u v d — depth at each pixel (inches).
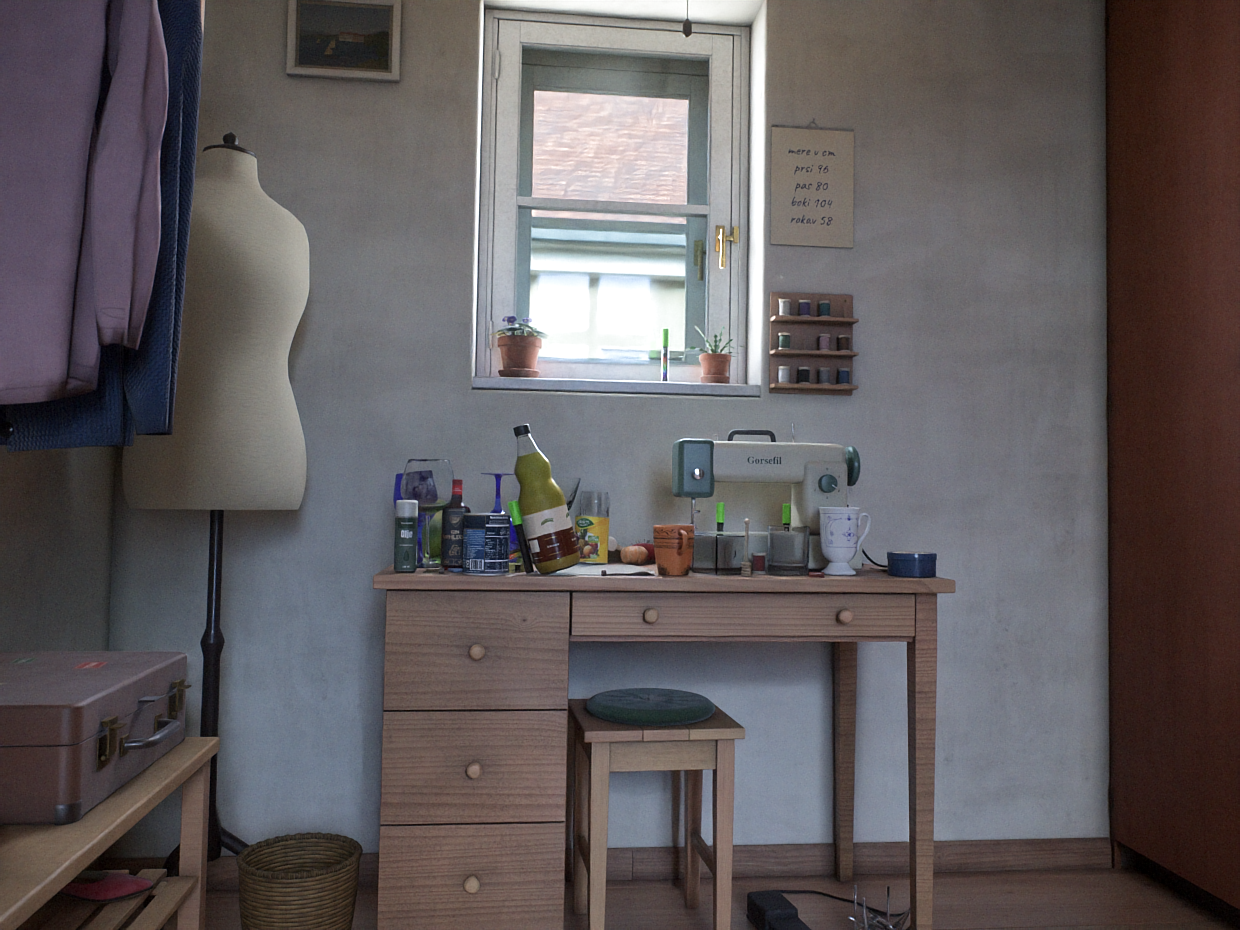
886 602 77.18
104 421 44.81
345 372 93.47
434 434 94.12
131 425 46.51
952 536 99.29
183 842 67.04
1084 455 101.22
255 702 91.25
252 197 81.54
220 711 90.87
